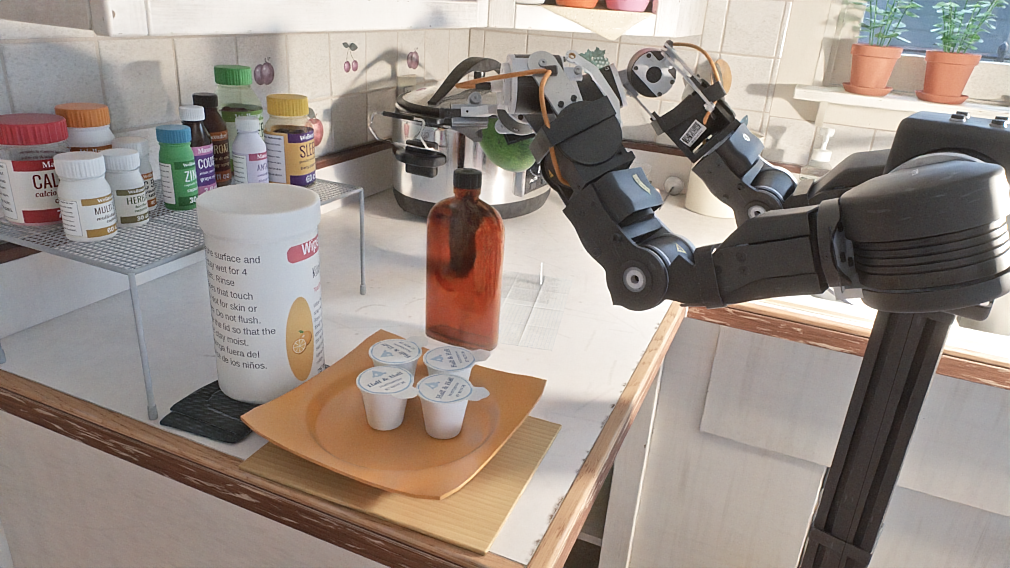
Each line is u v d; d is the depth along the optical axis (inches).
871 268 19.83
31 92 30.22
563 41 63.08
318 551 24.55
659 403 45.55
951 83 50.17
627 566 50.54
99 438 26.10
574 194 25.98
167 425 25.40
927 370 25.56
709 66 58.97
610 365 32.21
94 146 28.16
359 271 40.51
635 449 46.61
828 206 20.86
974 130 22.32
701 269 22.76
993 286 18.36
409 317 35.37
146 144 28.64
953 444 39.01
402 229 48.03
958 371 36.63
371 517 21.93
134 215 27.30
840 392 40.52
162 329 32.34
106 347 30.47
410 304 36.82
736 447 44.44
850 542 29.20
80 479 29.20
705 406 44.20
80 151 25.71
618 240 23.87
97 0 20.15
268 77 43.11
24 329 31.42
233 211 23.75
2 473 31.67
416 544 21.23
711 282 22.67
